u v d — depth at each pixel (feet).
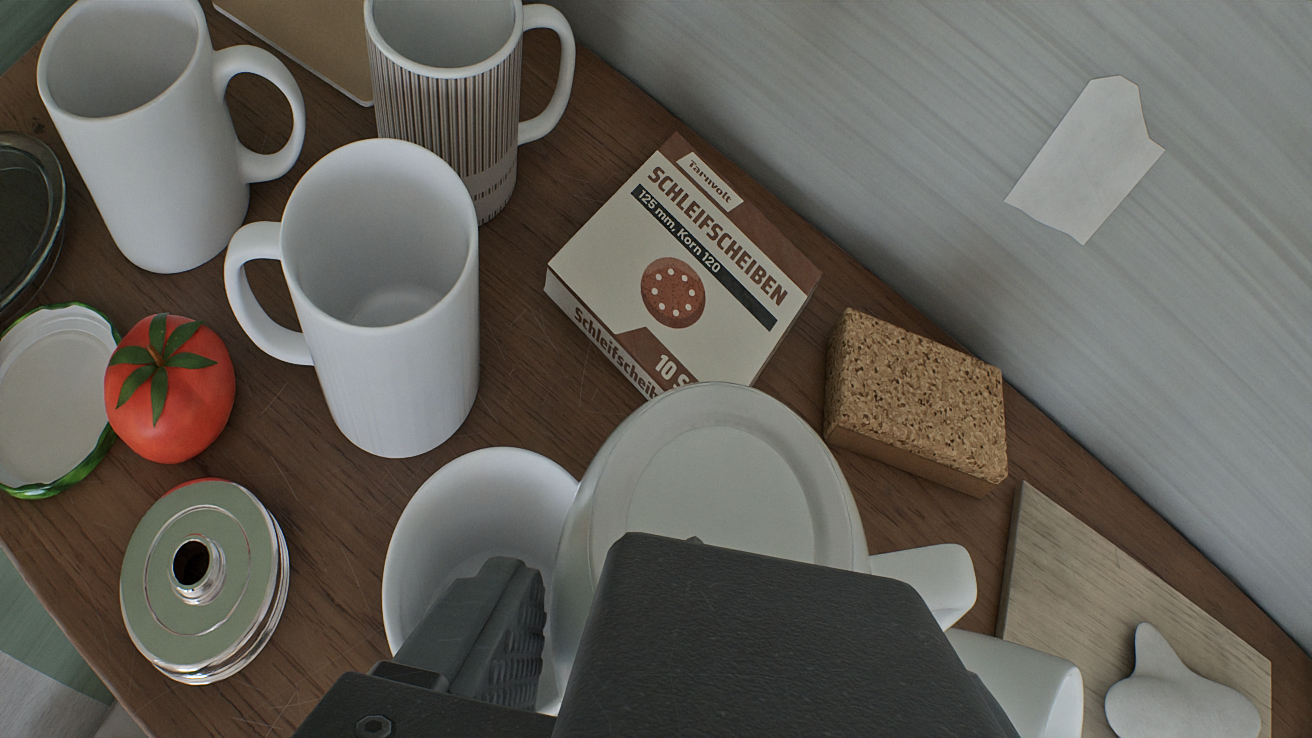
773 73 1.402
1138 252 1.188
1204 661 1.305
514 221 1.362
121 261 1.135
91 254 1.125
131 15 1.032
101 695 2.704
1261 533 1.349
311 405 1.122
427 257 1.149
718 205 1.408
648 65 1.562
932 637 0.180
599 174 1.461
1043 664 0.844
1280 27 0.862
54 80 0.933
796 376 1.375
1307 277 1.025
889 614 0.189
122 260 1.136
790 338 1.408
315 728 0.225
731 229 1.391
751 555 0.212
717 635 0.165
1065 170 1.182
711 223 1.385
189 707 0.908
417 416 1.040
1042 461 1.440
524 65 1.535
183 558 0.930
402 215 1.081
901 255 1.489
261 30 1.391
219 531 0.960
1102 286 1.266
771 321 1.323
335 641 0.993
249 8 1.407
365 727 0.229
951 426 1.295
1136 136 1.078
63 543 0.941
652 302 1.275
